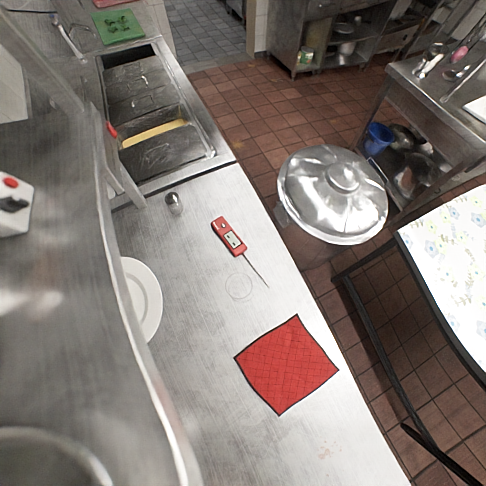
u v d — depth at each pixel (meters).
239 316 0.574
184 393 0.496
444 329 0.669
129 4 1.286
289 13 1.813
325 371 0.515
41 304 0.217
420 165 1.358
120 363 0.200
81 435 0.174
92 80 0.965
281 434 0.462
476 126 0.892
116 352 0.204
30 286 0.224
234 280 0.608
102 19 1.172
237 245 0.624
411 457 1.112
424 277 0.696
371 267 1.558
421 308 1.440
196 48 2.671
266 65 2.489
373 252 0.967
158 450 0.171
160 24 1.822
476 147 0.884
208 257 0.629
